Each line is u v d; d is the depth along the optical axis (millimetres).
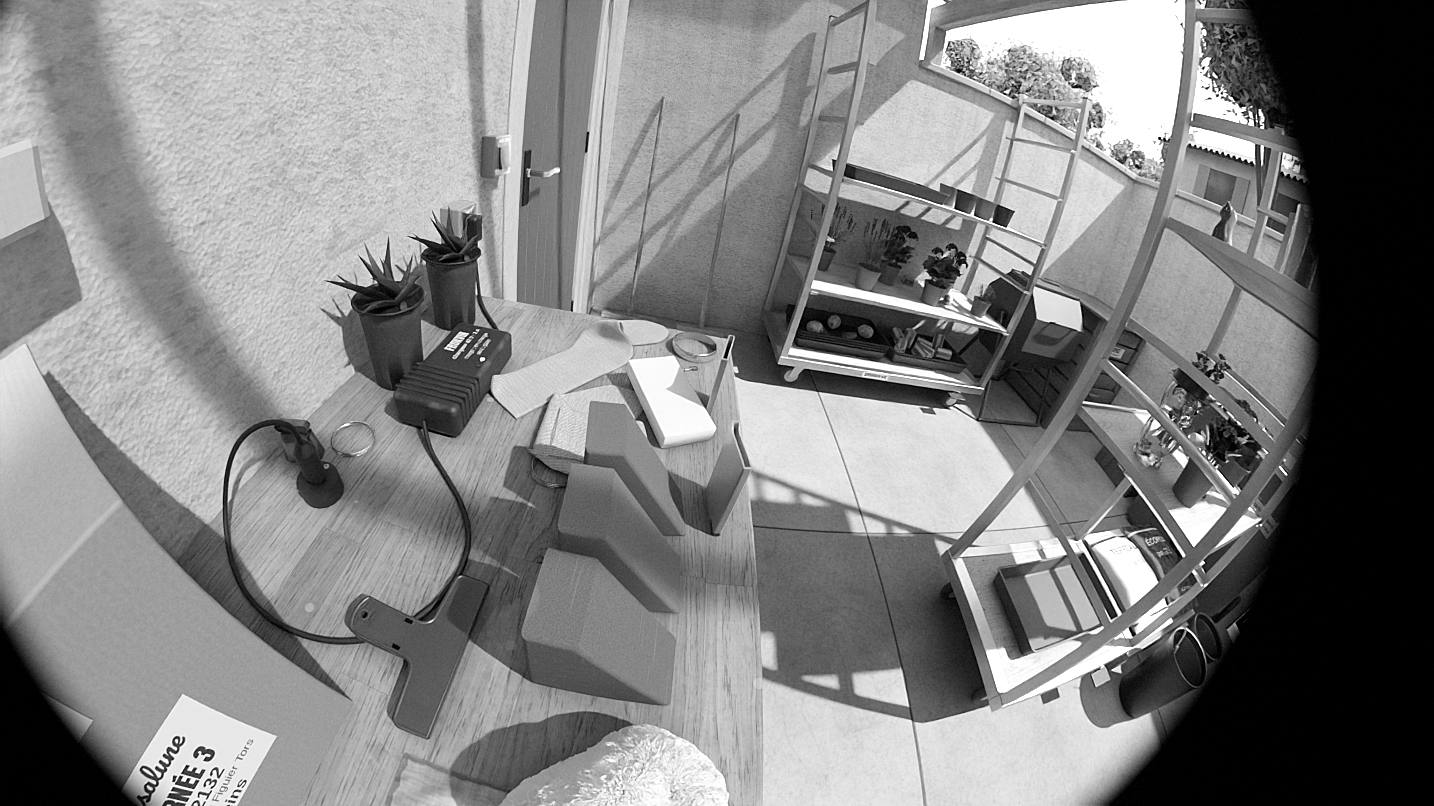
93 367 148
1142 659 456
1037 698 563
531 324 657
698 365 611
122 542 60
